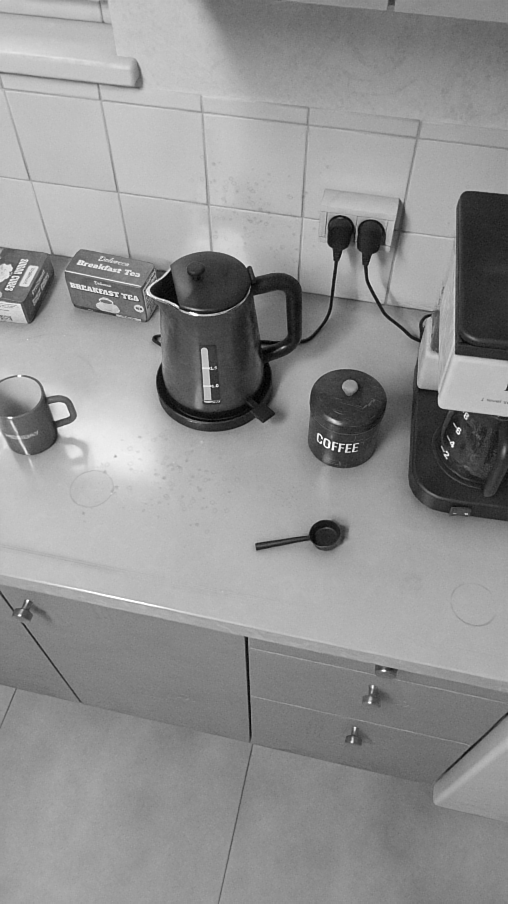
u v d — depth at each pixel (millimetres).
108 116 1042
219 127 1017
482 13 546
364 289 1200
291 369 1133
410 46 878
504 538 957
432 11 553
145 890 1500
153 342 1168
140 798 1602
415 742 1280
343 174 1034
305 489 1003
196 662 1180
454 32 855
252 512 981
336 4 564
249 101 977
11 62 985
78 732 1685
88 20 1024
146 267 1159
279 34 901
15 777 1628
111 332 1181
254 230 1150
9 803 1597
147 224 1189
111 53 974
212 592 913
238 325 939
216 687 1274
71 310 1212
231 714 1405
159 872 1519
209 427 1051
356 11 860
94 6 1006
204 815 1582
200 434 1059
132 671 1310
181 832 1563
